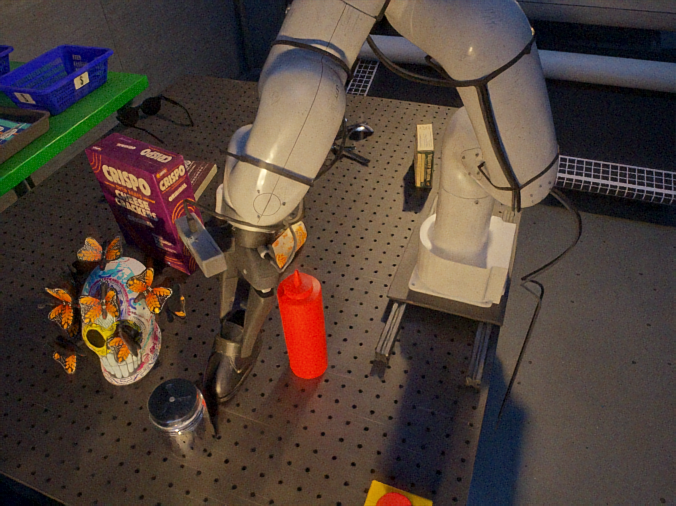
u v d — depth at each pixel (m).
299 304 0.609
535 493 1.316
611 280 1.847
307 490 0.603
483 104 0.452
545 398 1.515
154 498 0.604
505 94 0.451
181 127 1.268
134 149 0.786
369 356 0.739
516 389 1.542
